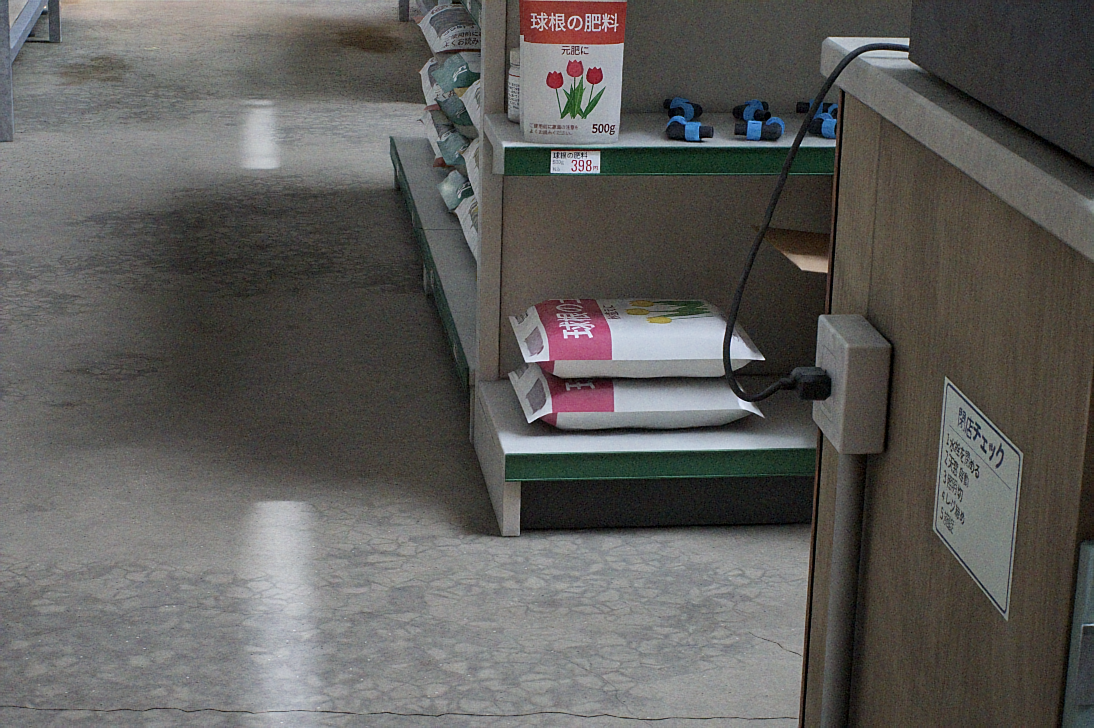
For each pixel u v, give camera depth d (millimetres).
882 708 1676
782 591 2907
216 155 5444
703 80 3265
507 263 3307
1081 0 1298
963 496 1478
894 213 1628
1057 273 1302
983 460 1437
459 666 2662
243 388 3675
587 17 2994
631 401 3101
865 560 1717
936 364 1534
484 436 3270
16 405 3561
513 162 2994
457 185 4365
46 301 4151
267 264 4450
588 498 3087
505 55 3219
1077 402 1273
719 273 3353
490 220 3275
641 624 2794
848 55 1687
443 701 2569
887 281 1649
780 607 2856
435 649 2707
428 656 2687
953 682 1505
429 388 3701
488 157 3247
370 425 3510
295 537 3047
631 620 2805
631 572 2957
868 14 3267
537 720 2528
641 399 3103
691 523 3117
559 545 3043
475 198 4087
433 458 3369
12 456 3330
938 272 1527
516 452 3038
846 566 1711
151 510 3131
